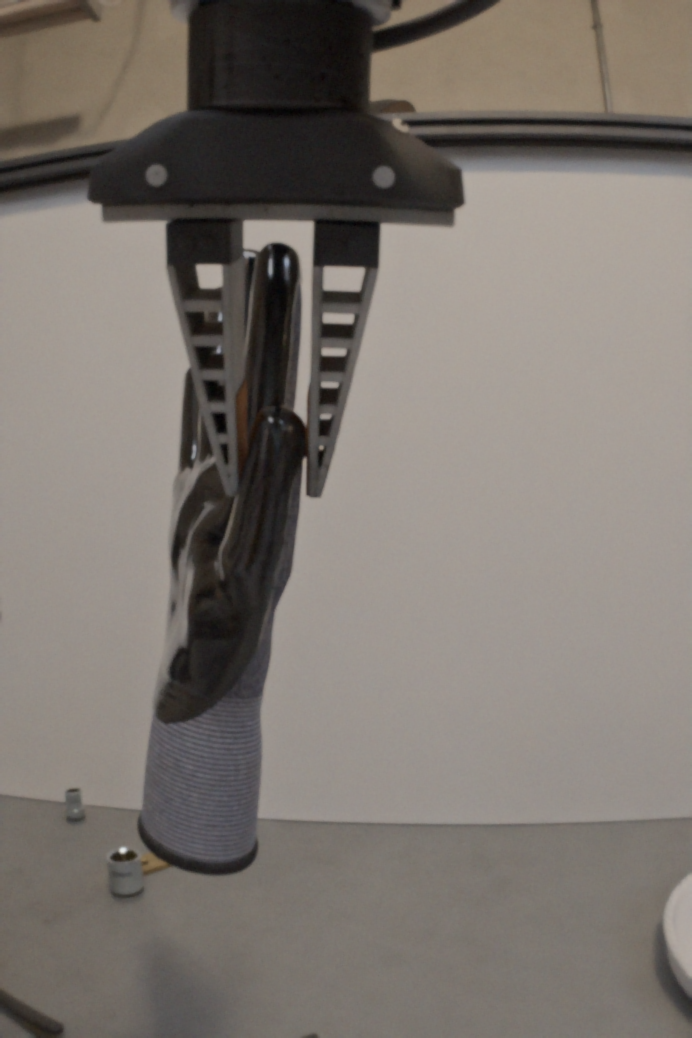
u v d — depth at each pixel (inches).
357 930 22.54
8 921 22.02
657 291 28.77
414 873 26.39
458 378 29.83
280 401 10.21
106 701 32.04
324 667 30.90
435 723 30.50
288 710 31.15
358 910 23.81
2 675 32.58
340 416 8.94
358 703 30.81
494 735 30.25
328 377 8.68
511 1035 16.92
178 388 31.10
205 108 7.09
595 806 29.90
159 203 8.03
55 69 70.78
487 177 29.33
